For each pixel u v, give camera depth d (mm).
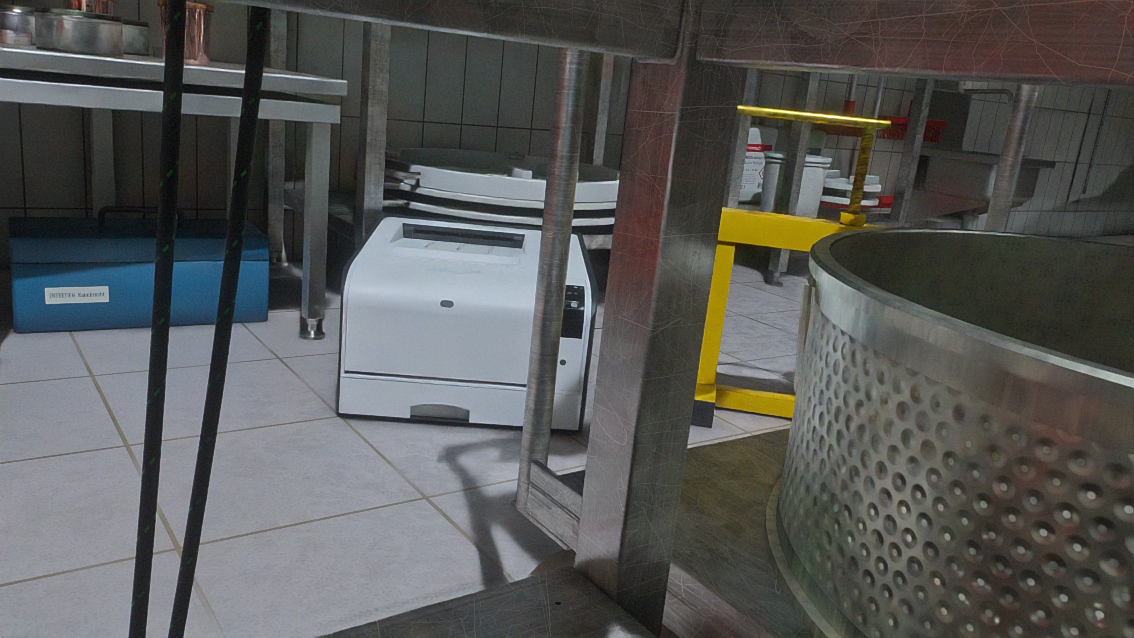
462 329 1351
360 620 891
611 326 474
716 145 441
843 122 1456
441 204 2049
